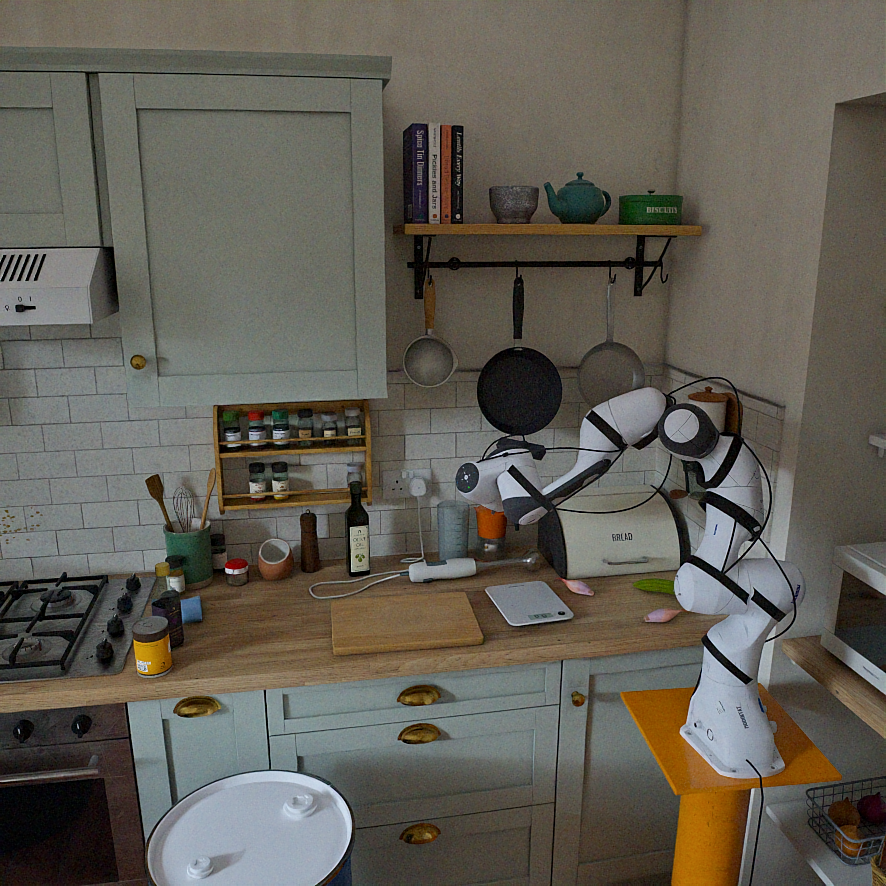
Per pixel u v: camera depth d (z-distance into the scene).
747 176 1.895
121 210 1.694
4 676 1.680
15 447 2.082
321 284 1.821
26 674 1.689
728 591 1.513
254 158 1.726
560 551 2.184
